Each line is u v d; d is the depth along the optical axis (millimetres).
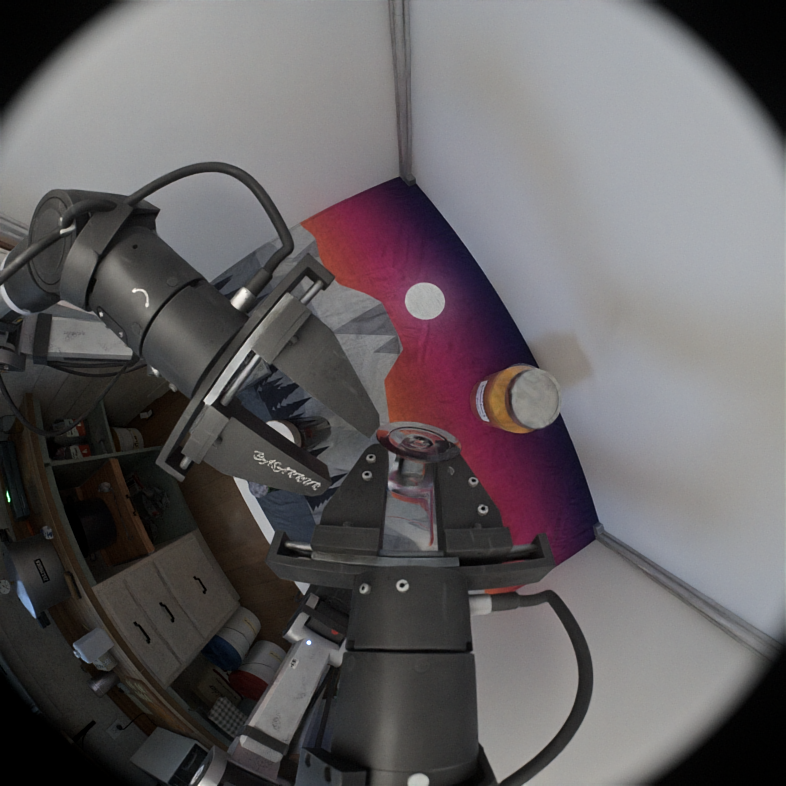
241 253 496
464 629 83
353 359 483
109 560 922
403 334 478
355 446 476
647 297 174
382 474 168
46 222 56
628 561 315
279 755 115
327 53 182
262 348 127
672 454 203
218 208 357
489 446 459
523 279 365
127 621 573
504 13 79
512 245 341
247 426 139
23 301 76
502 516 450
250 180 112
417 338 476
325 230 500
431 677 62
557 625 299
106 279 83
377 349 481
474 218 388
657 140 80
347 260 493
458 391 467
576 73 90
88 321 223
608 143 118
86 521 760
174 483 1310
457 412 466
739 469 111
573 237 226
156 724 439
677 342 159
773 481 72
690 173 74
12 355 119
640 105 71
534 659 260
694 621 133
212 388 129
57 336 185
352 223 496
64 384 719
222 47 118
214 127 219
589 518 434
